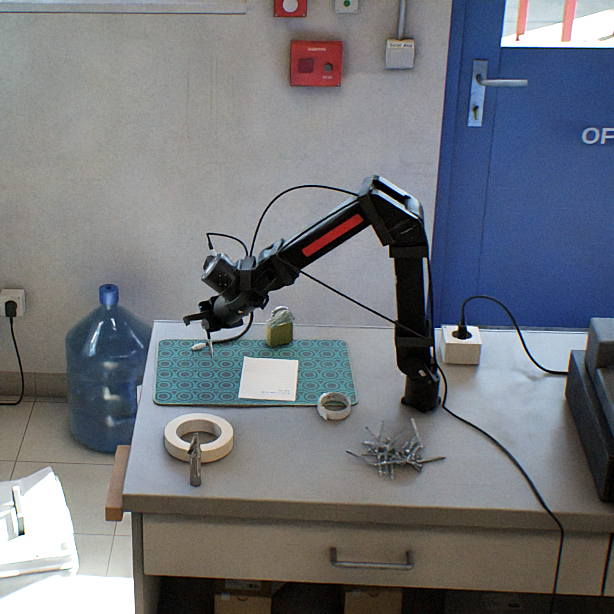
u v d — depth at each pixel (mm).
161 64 3818
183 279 4118
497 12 3817
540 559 2290
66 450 4084
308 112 3840
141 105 3879
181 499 2278
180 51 3796
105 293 3929
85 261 4122
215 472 2335
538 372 2605
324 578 2351
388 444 2385
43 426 4203
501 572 2310
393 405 2512
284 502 2261
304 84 3763
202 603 2771
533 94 3913
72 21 3787
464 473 2318
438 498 2256
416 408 2502
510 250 4140
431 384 2451
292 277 2415
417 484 2292
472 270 4182
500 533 2274
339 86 3757
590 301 4191
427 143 3848
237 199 3982
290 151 3898
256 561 2349
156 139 3921
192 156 3934
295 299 4112
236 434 2438
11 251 4131
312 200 3960
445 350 2630
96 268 4129
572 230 4091
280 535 2319
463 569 2314
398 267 2375
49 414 4263
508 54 3868
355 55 3753
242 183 3957
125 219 4046
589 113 3923
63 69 3853
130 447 2415
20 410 4287
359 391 2558
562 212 4068
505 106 3937
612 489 2210
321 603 2764
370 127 3843
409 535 2293
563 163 3998
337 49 3709
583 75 3874
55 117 3921
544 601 2643
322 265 4052
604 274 4145
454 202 4087
